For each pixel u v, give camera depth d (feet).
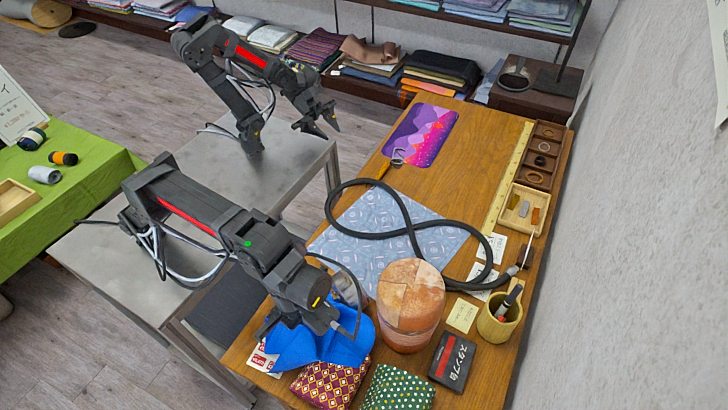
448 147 4.039
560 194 3.973
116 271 2.988
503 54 6.663
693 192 1.163
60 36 10.915
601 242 1.912
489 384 2.520
